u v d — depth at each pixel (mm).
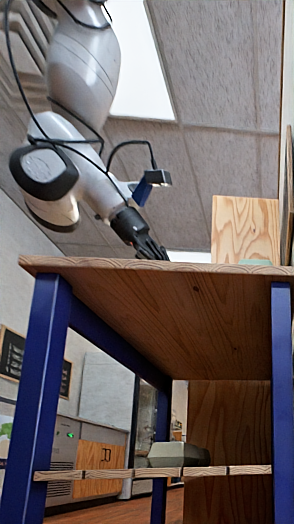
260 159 2333
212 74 1830
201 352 961
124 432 3416
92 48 533
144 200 620
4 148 2211
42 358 529
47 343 536
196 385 1280
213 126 2100
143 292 632
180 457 742
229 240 1434
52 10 550
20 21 1573
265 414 1286
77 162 554
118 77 591
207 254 3333
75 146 547
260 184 2538
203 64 1784
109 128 2100
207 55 1745
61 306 570
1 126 2072
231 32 1656
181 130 2120
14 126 2074
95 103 565
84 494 2665
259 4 1559
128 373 3624
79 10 515
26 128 2083
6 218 2564
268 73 1832
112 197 590
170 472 516
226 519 1187
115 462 3207
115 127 2095
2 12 1542
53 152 525
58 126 532
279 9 1578
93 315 700
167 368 1101
